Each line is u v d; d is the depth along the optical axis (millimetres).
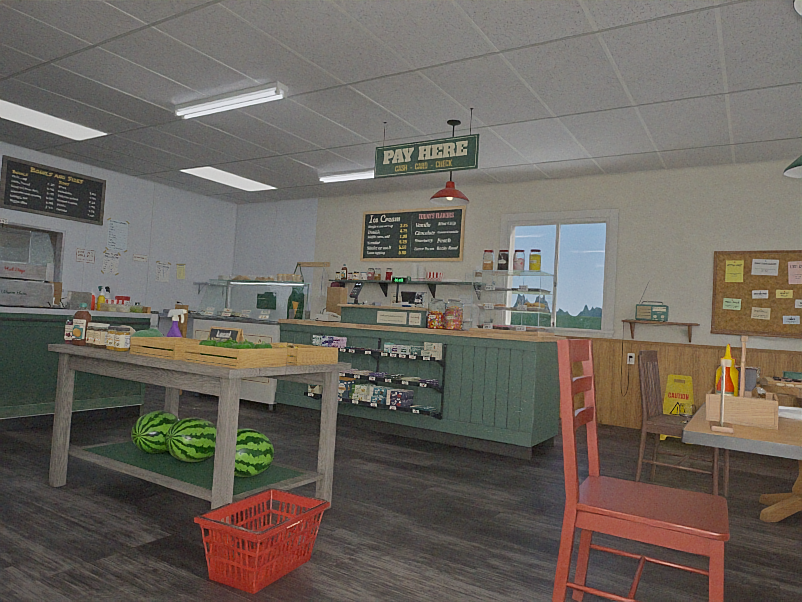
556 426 4710
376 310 4992
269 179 7427
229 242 9196
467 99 4380
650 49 3442
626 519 1651
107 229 7465
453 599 2008
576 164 5919
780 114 4302
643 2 2960
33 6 3379
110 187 7481
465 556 2386
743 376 1554
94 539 2329
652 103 4235
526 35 3367
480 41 3471
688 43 3345
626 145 5225
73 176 7060
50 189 6836
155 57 3974
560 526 2819
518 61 3702
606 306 6113
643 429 3506
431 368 4662
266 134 5549
